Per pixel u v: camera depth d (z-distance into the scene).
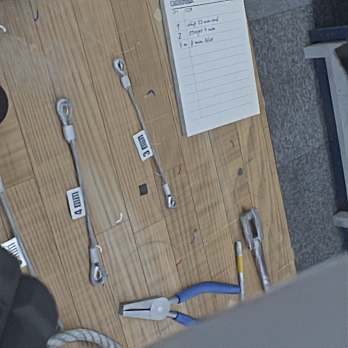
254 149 0.793
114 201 0.667
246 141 0.783
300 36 2.154
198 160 0.736
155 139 0.694
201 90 0.718
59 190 0.624
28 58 0.592
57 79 0.613
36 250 0.613
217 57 0.729
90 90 0.638
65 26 0.614
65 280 0.636
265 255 0.822
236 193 0.779
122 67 0.656
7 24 0.576
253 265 0.809
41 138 0.608
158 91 0.692
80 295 0.649
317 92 2.233
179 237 0.727
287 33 2.111
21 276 0.103
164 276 0.717
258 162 0.800
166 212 0.712
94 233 0.654
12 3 0.577
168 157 0.708
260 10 2.022
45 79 0.605
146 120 0.685
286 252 0.848
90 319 0.659
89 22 0.631
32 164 0.604
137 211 0.686
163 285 0.717
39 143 0.607
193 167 0.732
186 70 0.702
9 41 0.579
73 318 0.646
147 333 0.708
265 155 0.807
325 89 2.222
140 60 0.673
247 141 0.784
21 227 0.601
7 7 0.575
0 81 0.577
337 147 2.274
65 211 0.630
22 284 0.101
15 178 0.594
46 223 0.618
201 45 0.713
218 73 0.732
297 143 2.185
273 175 0.819
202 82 0.718
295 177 2.192
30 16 0.590
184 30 0.696
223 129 0.757
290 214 2.191
